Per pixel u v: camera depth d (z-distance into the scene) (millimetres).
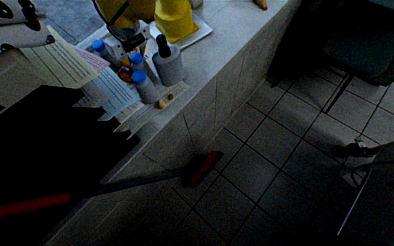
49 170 320
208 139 1256
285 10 830
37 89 227
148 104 562
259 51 908
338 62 967
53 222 425
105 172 469
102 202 577
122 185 483
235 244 1068
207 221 1130
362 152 1101
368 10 1111
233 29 667
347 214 868
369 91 1401
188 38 650
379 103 1355
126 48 442
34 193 326
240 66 820
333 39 1065
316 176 1183
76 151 343
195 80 586
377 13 1094
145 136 519
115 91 415
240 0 732
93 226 635
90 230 636
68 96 264
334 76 1484
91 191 397
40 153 285
